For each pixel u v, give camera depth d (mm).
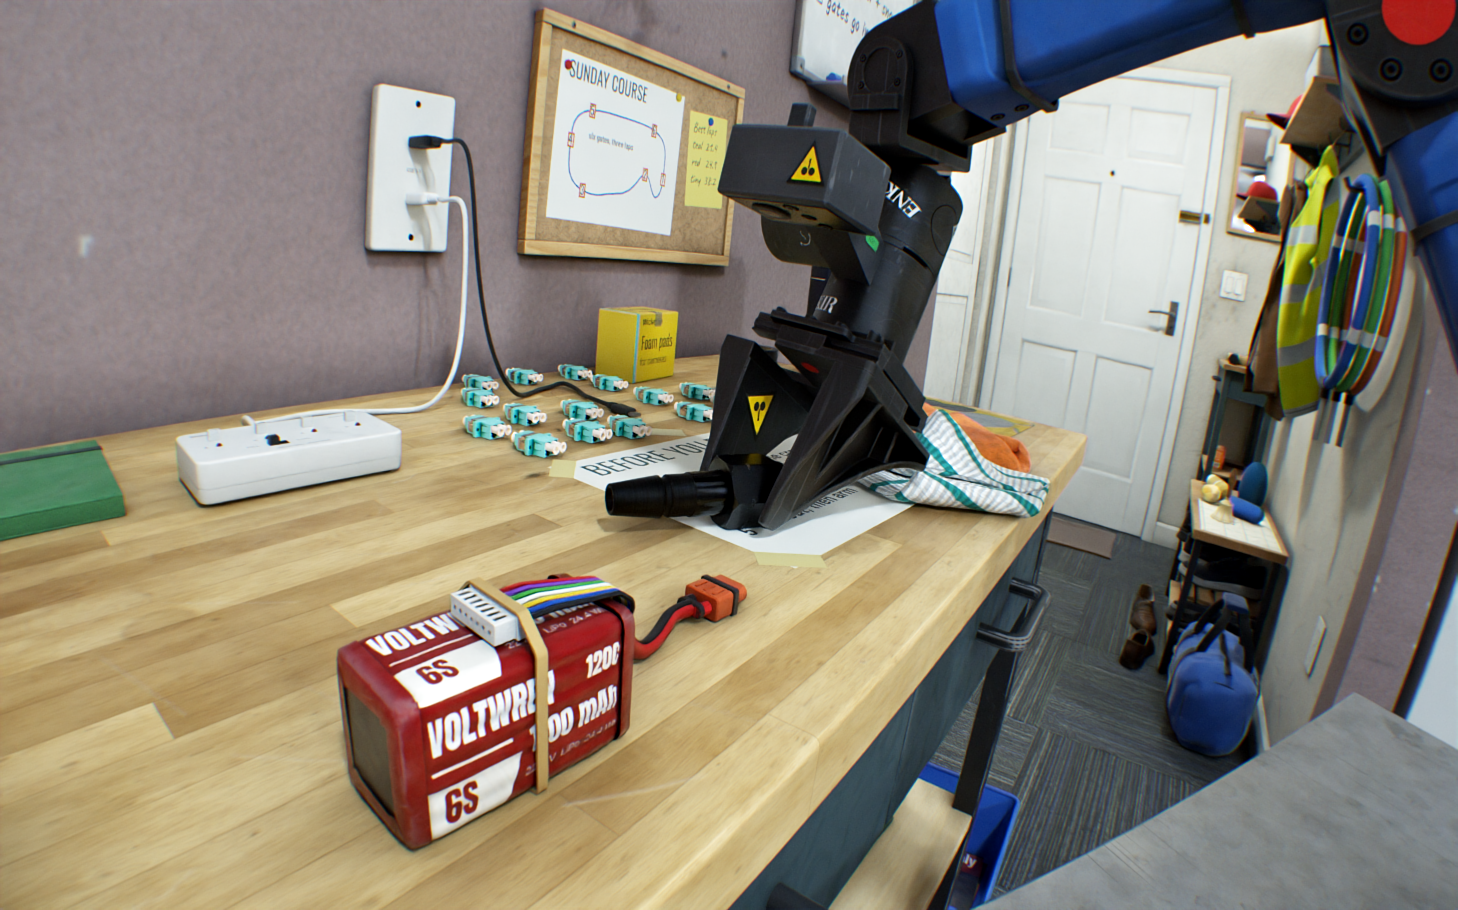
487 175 601
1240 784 347
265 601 235
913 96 362
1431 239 210
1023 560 646
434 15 515
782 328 375
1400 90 196
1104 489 3475
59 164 327
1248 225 2882
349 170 493
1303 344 1778
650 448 481
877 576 327
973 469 459
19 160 308
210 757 159
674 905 154
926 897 699
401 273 554
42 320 339
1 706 153
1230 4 254
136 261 381
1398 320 1239
